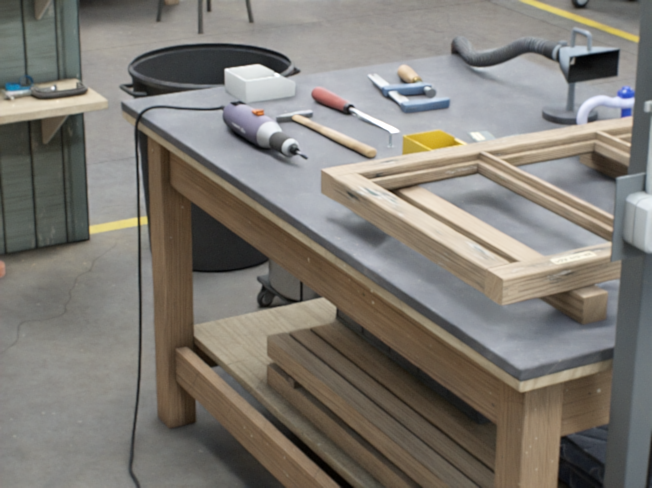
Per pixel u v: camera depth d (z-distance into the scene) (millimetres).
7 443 3683
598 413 2512
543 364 2338
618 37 7150
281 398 3415
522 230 2829
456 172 2927
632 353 2310
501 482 2499
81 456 3629
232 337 3696
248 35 7139
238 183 3070
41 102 4432
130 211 5081
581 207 2706
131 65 4622
